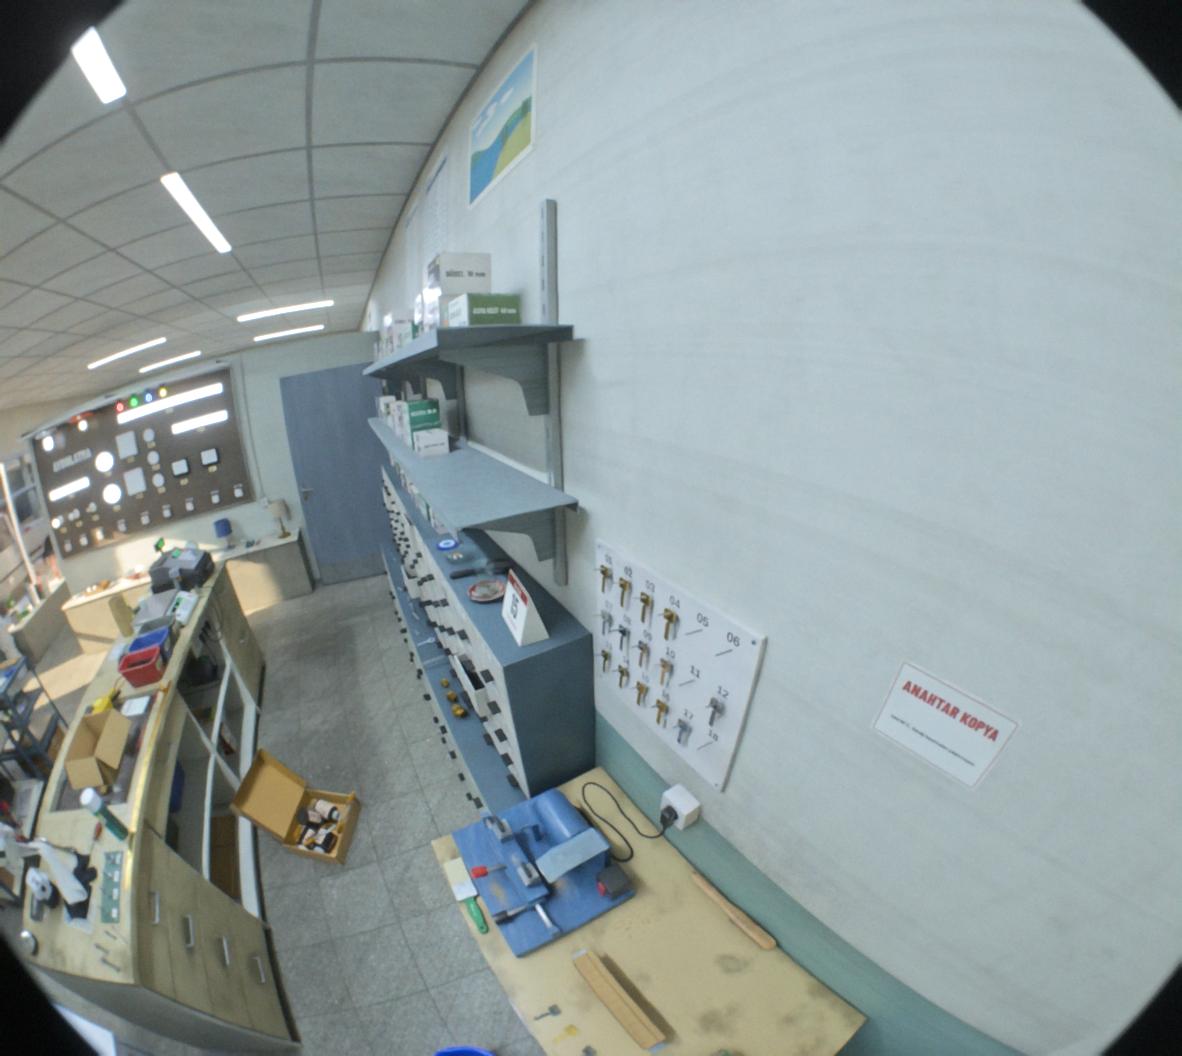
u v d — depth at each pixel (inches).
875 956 14.69
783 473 17.38
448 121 40.78
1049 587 8.61
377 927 43.55
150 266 47.55
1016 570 9.64
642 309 21.99
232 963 21.49
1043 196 5.01
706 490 21.63
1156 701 4.60
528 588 43.97
